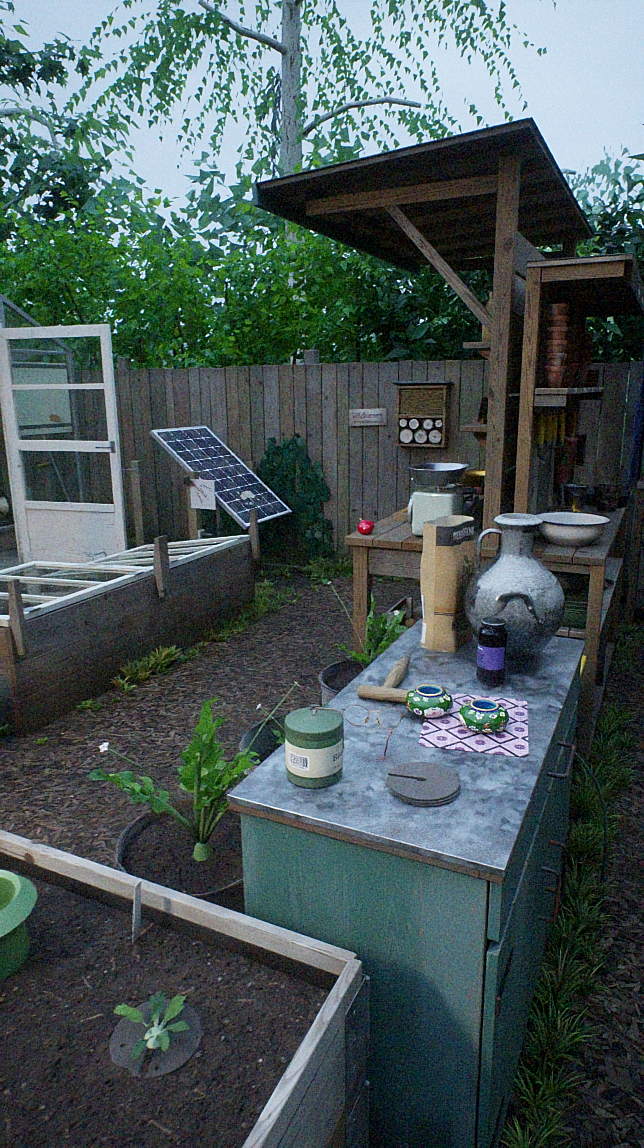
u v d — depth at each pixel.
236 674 3.638
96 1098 0.909
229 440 5.850
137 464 5.392
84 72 12.340
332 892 1.185
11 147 12.836
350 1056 1.033
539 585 1.679
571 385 2.701
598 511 3.324
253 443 5.759
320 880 1.190
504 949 1.127
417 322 6.146
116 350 6.578
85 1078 0.936
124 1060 0.953
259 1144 0.794
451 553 1.788
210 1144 0.855
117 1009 0.991
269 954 1.109
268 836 1.218
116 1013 1.033
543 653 1.836
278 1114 0.827
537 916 1.529
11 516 6.696
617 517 3.168
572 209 3.115
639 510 4.148
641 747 2.861
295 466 5.639
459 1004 1.125
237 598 4.439
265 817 1.185
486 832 1.099
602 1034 1.599
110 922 1.204
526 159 2.414
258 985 1.078
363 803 1.179
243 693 3.408
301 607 4.739
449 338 5.969
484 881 1.057
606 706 3.230
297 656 3.875
